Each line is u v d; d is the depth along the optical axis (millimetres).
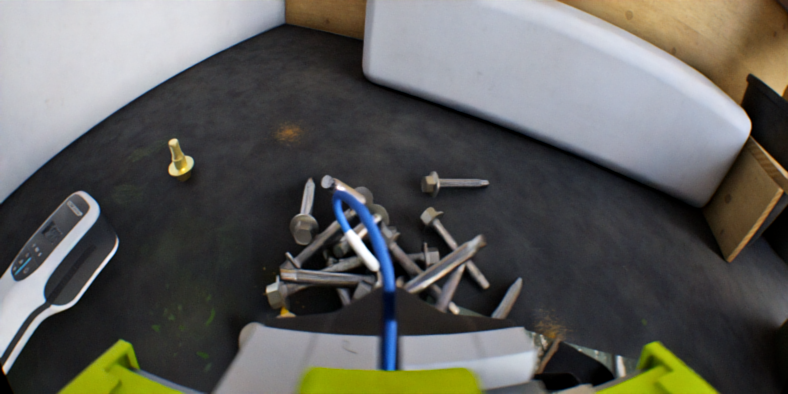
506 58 415
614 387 57
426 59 464
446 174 380
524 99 434
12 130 192
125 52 370
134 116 378
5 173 186
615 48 343
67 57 265
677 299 251
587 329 230
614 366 199
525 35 388
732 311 226
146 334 170
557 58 384
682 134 342
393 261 257
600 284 270
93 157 294
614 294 260
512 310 245
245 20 641
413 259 258
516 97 438
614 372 194
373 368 63
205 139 364
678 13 414
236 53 596
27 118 216
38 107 232
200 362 171
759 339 182
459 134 456
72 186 249
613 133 397
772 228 330
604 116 392
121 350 58
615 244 317
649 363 64
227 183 313
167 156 326
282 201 308
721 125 301
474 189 365
